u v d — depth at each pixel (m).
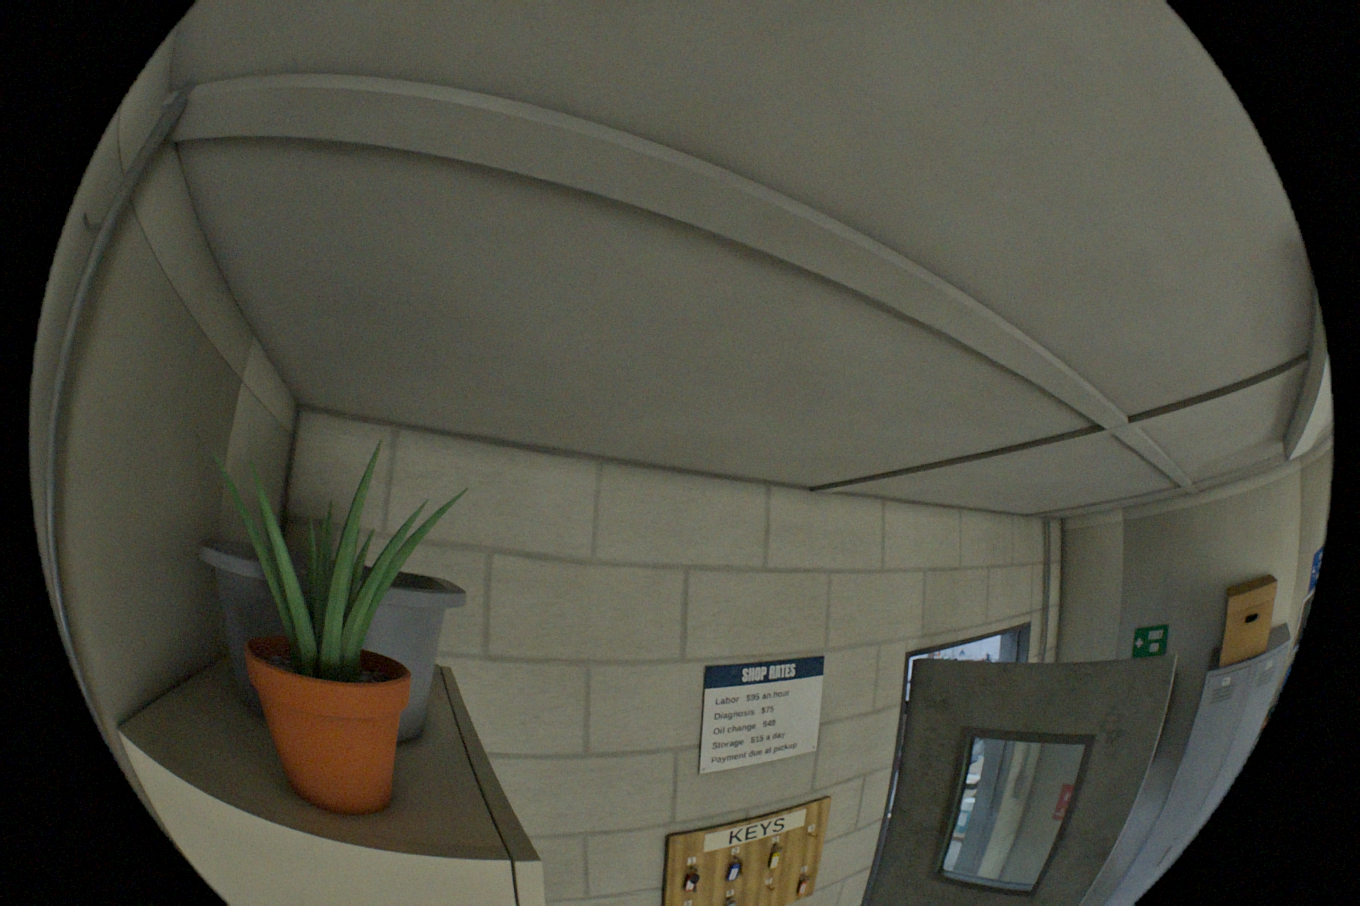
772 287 0.409
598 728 0.955
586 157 0.258
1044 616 1.859
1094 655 1.694
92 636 0.103
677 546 1.119
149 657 0.206
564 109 0.234
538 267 0.392
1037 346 0.443
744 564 1.187
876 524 1.409
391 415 0.842
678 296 0.433
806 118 0.233
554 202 0.313
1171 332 0.355
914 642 1.411
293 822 0.167
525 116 0.226
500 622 0.917
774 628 1.191
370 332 0.507
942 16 0.149
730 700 1.095
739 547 1.190
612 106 0.233
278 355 0.564
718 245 0.357
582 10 0.171
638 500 1.099
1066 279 0.329
